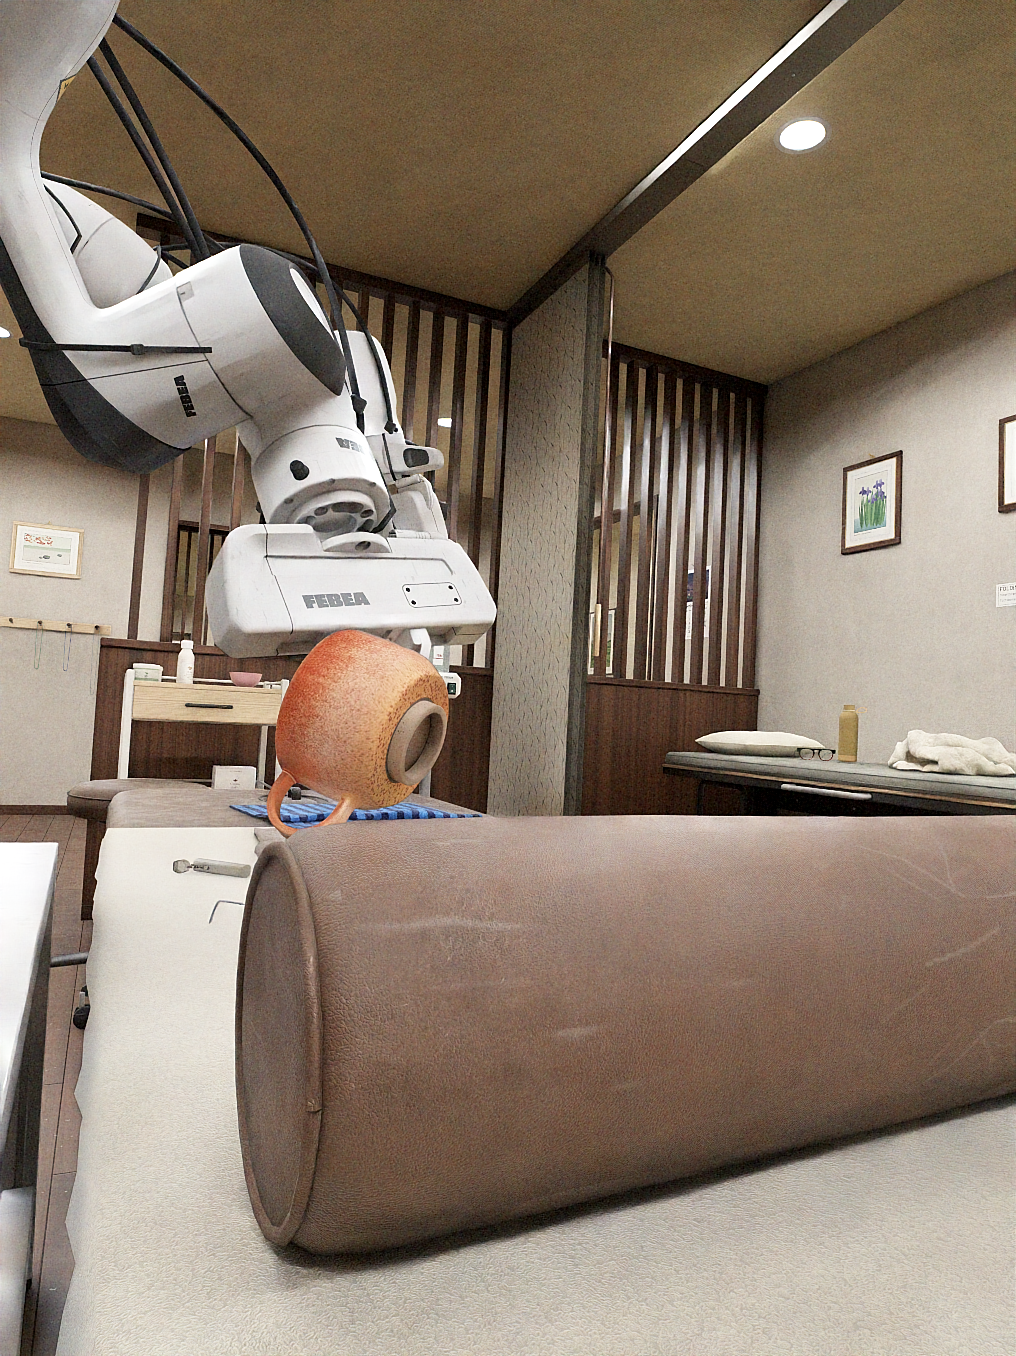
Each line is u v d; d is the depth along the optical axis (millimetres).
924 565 3241
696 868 332
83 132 2492
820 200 2652
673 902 315
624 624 3732
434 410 3370
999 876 403
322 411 580
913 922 358
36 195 488
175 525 2942
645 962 294
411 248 3064
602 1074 276
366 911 267
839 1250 293
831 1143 370
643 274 3161
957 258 2924
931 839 414
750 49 2065
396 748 473
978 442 3062
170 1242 279
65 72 465
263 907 320
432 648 2656
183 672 2667
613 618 7704
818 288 3187
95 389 507
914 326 3350
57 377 504
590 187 2656
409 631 568
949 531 3150
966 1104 400
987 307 3059
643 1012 286
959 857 403
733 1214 314
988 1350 245
